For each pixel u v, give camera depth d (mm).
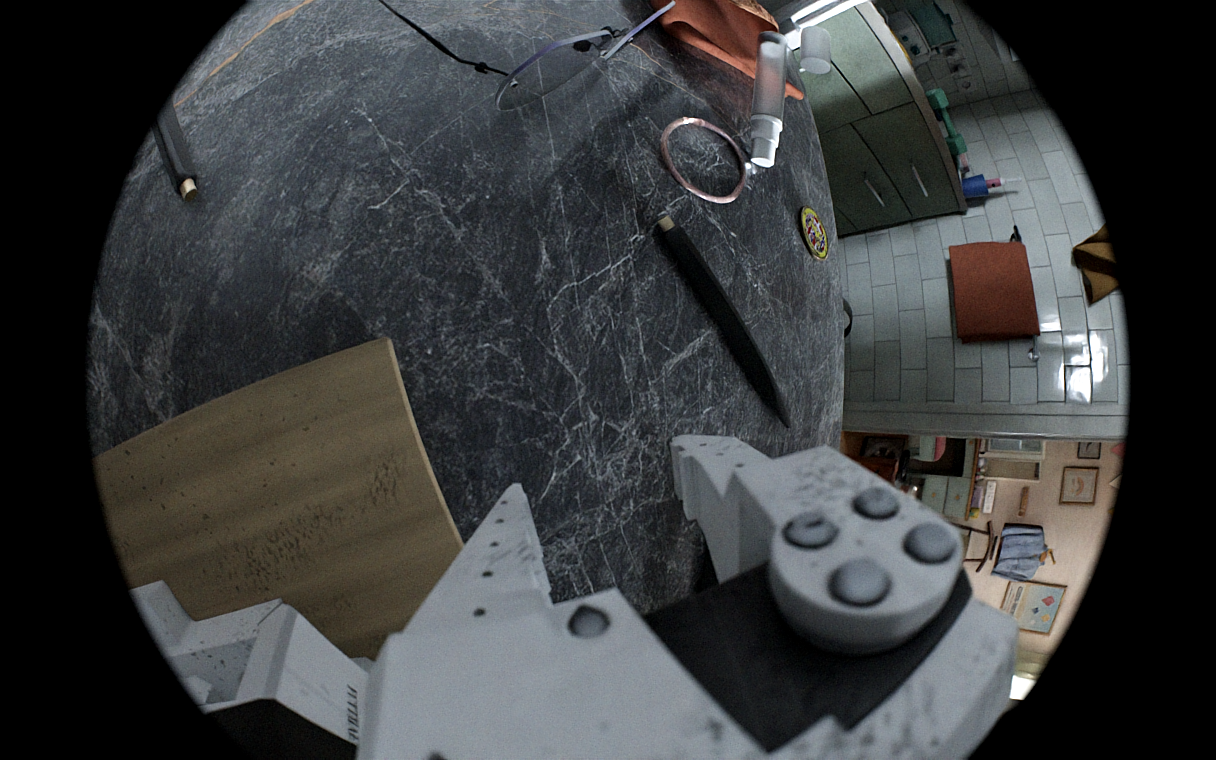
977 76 504
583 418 145
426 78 107
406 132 106
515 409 131
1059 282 483
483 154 123
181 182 53
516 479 131
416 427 105
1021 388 616
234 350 78
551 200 138
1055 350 510
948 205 772
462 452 121
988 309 677
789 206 232
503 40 123
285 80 74
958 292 761
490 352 127
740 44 182
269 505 77
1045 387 540
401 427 101
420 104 107
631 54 161
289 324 89
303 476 84
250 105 68
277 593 74
